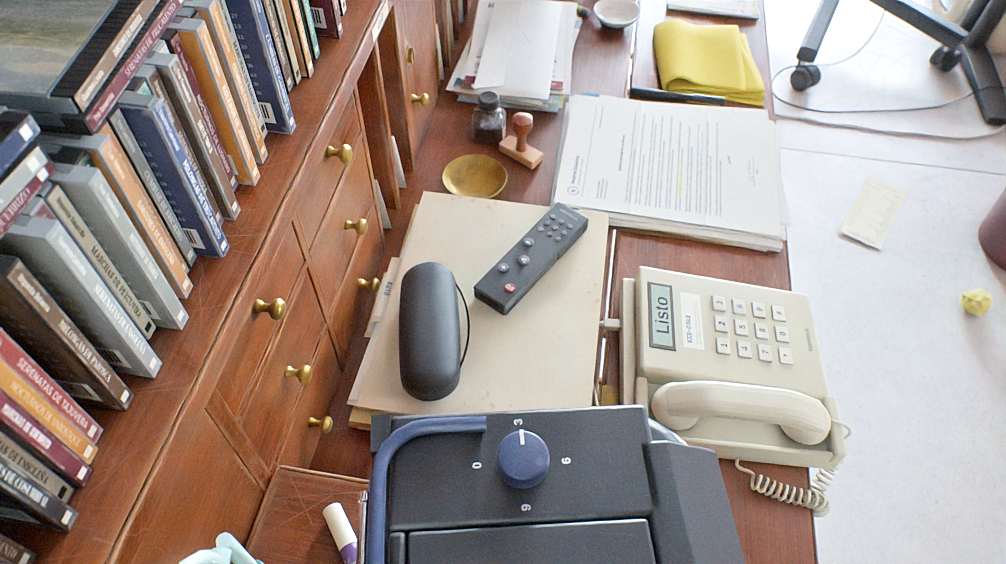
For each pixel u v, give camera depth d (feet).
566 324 2.449
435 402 2.265
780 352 2.400
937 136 5.073
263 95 1.667
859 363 3.953
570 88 3.427
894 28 5.899
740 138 3.142
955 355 3.988
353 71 1.938
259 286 1.537
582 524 1.303
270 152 1.716
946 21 5.321
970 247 4.468
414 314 2.319
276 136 1.751
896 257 4.415
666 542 1.290
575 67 3.526
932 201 4.707
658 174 2.998
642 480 1.358
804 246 4.464
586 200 2.900
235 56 1.547
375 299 2.664
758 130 3.176
